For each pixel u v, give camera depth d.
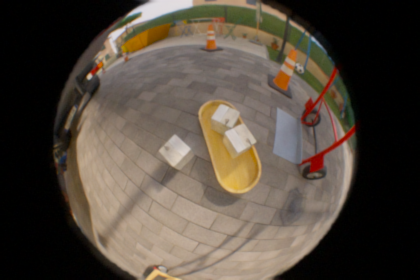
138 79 0.839
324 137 0.471
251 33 1.551
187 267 0.223
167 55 1.064
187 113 0.583
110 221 0.313
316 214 0.231
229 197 0.410
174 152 0.400
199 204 0.405
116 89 0.861
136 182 0.445
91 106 0.905
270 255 0.202
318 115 0.358
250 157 0.460
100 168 0.473
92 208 0.312
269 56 1.052
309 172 0.305
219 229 0.350
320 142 0.460
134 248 0.248
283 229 0.287
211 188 0.431
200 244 0.316
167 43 1.621
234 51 1.021
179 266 0.224
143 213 0.380
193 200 0.413
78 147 0.584
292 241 0.205
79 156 0.525
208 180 0.445
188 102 0.616
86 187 0.388
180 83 0.704
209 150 0.444
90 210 0.290
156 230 0.344
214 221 0.369
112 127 0.602
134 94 0.723
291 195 0.368
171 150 0.403
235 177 0.431
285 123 0.530
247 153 0.468
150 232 0.334
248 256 0.244
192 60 0.882
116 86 0.906
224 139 0.452
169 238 0.328
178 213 0.389
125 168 0.475
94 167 0.475
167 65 0.883
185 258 0.265
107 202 0.376
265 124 0.536
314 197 0.311
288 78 0.525
